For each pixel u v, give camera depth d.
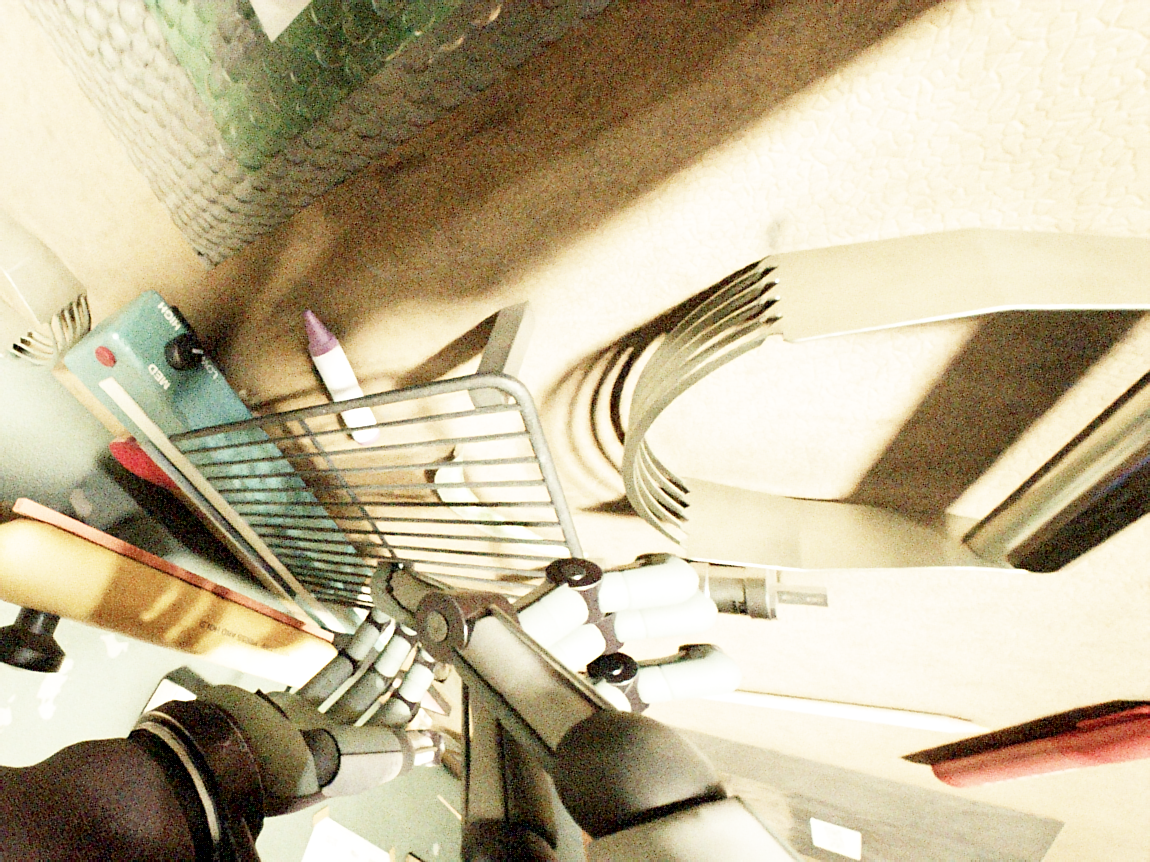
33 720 0.463
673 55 0.129
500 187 0.171
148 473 0.445
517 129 0.156
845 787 0.359
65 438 0.487
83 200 0.274
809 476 0.197
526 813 0.086
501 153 0.163
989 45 0.106
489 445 0.269
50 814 0.127
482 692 0.094
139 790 0.142
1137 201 0.112
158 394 0.292
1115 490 0.128
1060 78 0.105
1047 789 0.266
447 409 0.263
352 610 0.429
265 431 0.369
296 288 0.249
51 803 0.130
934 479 0.176
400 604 0.122
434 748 0.253
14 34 0.216
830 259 0.138
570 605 0.125
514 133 0.158
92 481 0.507
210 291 0.281
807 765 0.361
